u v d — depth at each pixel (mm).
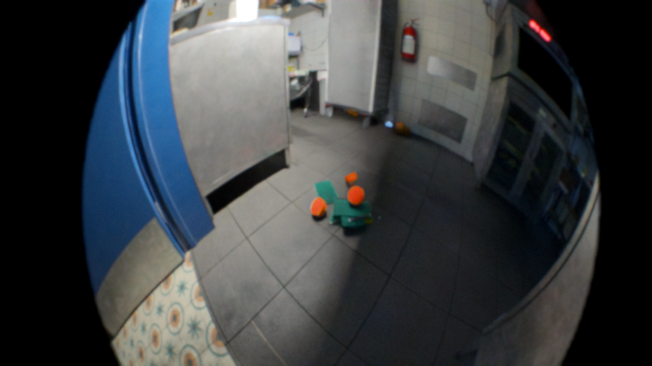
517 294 433
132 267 221
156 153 313
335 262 636
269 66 647
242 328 409
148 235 314
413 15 1115
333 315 490
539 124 412
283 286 547
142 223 281
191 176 497
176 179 433
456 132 1521
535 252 587
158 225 360
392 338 433
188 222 535
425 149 1541
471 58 984
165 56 182
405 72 1586
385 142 1536
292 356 380
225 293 480
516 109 812
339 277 592
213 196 857
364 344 423
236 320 422
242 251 624
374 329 458
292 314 478
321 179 1024
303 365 364
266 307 480
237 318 428
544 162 562
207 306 421
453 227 790
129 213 212
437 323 451
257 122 746
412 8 1064
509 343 139
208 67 401
